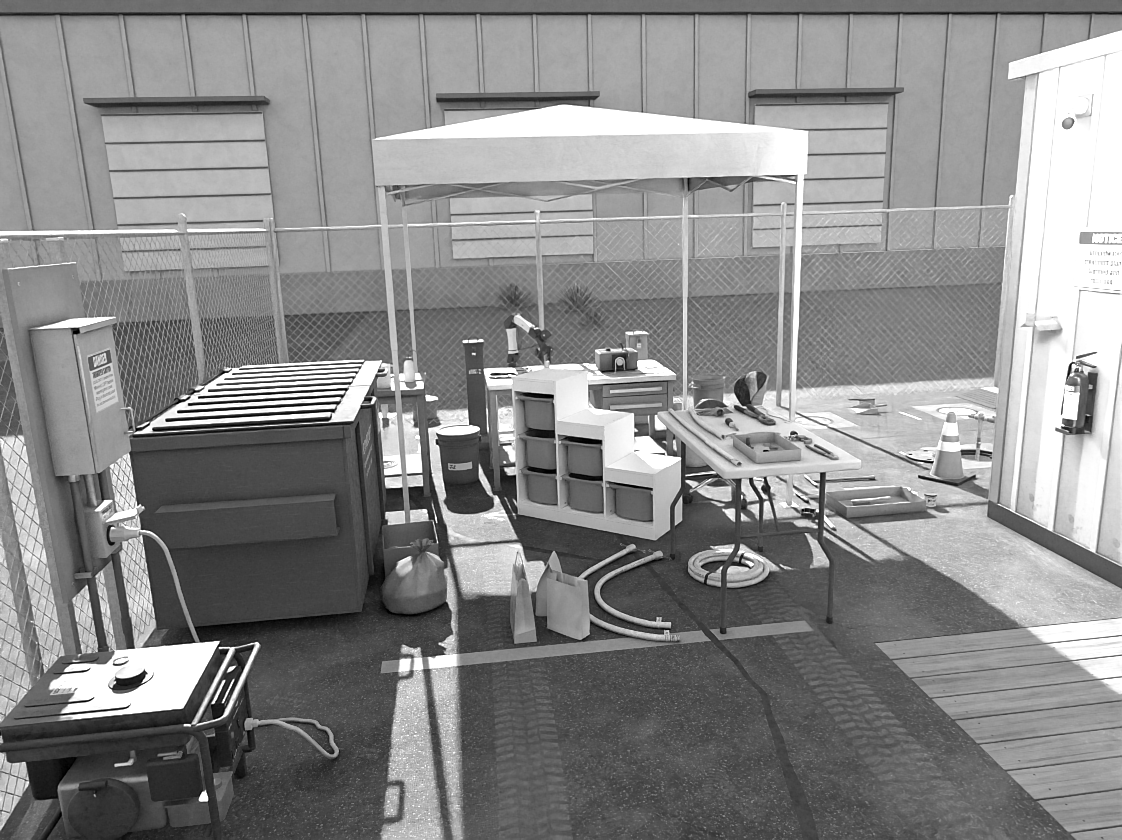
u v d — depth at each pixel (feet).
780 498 17.876
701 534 15.986
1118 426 13.061
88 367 9.220
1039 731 9.637
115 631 10.996
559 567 13.089
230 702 7.850
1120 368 12.950
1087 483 13.783
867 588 13.454
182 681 8.076
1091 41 12.804
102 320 9.546
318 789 9.046
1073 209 13.714
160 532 11.574
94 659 8.524
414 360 23.485
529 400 16.730
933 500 17.048
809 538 15.613
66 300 9.823
